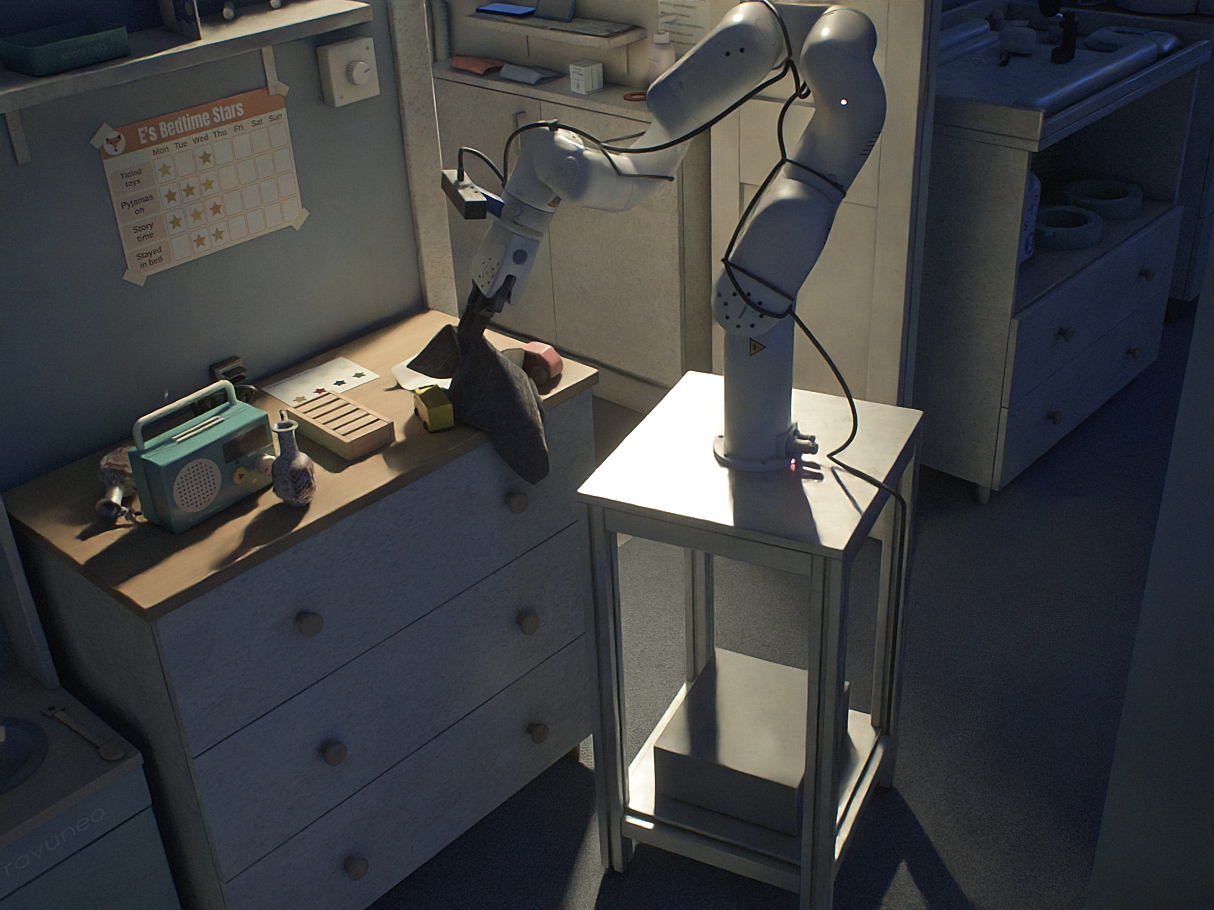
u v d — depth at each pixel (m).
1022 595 2.818
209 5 1.854
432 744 2.059
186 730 1.692
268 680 1.768
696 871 2.213
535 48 3.334
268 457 1.777
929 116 2.558
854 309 2.797
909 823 2.282
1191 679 1.598
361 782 1.966
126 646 1.711
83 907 1.773
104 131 1.796
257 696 1.763
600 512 1.847
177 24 1.756
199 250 1.959
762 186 1.681
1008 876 2.173
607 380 3.626
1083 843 2.226
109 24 1.674
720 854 2.066
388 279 2.244
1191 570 1.541
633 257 3.191
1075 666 2.614
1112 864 1.795
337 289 2.171
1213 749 1.616
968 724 2.486
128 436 1.969
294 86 1.994
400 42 2.092
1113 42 3.156
